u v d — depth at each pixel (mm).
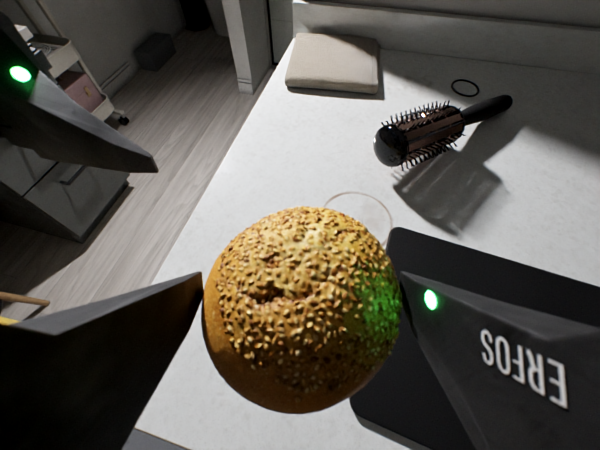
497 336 58
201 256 296
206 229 314
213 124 1725
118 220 1353
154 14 2091
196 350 247
